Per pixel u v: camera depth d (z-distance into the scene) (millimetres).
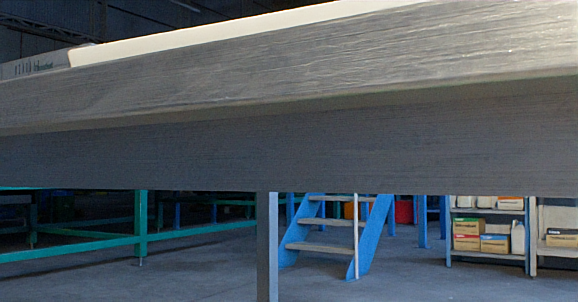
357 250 3910
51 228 5231
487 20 216
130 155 402
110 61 346
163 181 382
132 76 333
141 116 338
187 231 5007
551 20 203
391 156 287
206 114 327
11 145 493
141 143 395
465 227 4399
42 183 464
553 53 202
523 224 4215
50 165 458
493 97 259
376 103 280
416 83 232
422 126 278
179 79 310
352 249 4066
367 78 244
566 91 241
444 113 272
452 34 224
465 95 253
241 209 10906
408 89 236
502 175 256
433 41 228
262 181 334
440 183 272
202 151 362
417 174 279
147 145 392
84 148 432
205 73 299
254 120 338
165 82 317
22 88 401
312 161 314
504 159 255
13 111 407
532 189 248
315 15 359
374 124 293
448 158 270
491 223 4586
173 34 422
